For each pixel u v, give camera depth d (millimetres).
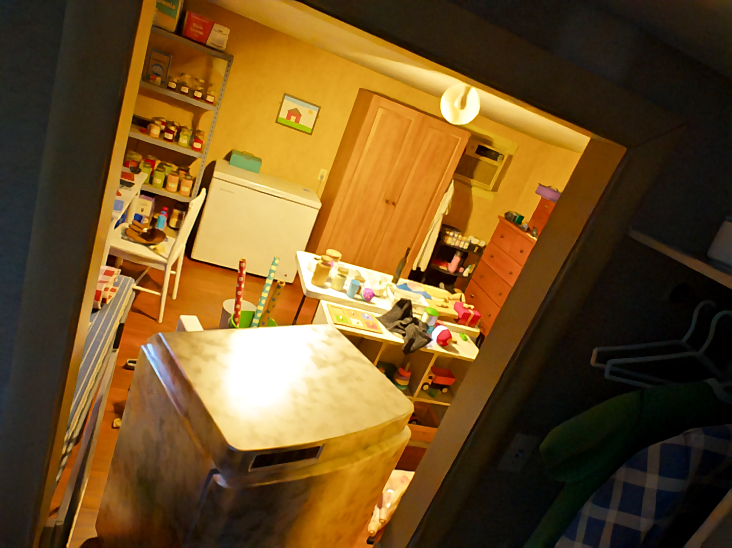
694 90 923
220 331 1711
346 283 3195
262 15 3433
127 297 2777
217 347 1618
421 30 771
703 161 993
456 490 1231
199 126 4501
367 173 4404
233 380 1494
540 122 3245
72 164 744
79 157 744
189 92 4262
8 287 813
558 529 985
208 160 4639
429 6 755
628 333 1147
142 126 4257
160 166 4256
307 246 4994
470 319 3269
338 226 4556
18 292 820
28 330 833
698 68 907
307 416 1469
